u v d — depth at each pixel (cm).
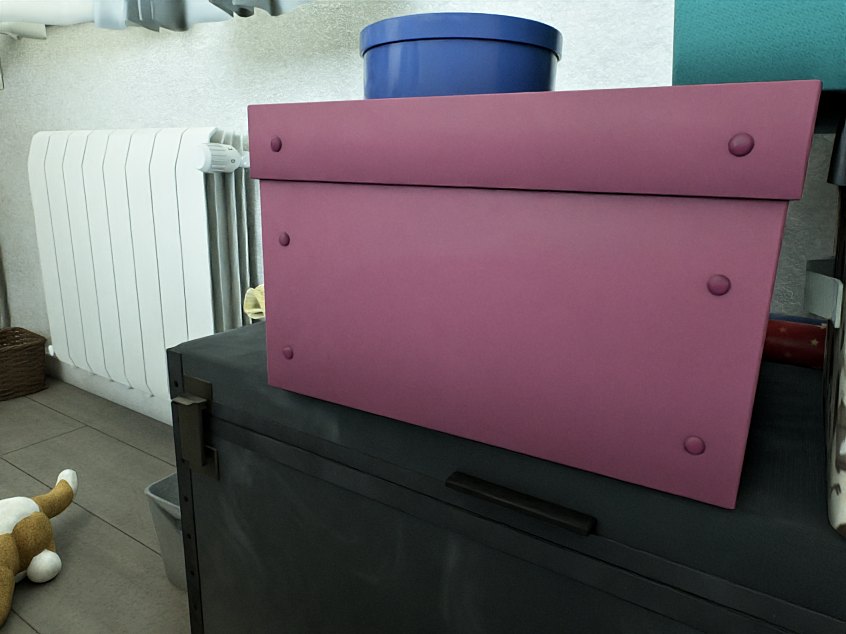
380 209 38.3
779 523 30.3
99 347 132.6
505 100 32.2
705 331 29.9
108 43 128.4
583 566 36.6
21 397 158.3
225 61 109.9
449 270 36.6
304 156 40.0
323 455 47.7
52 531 92.1
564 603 38.0
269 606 56.2
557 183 31.7
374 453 44.7
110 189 117.9
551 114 31.1
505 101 32.2
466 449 39.9
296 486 50.5
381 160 37.0
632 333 31.8
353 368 42.2
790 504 31.8
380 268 39.2
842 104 33.5
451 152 34.4
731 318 29.2
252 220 114.3
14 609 83.7
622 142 29.6
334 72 96.6
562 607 38.1
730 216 28.3
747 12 29.2
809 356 53.4
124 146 114.6
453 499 41.2
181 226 107.6
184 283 110.5
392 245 38.4
